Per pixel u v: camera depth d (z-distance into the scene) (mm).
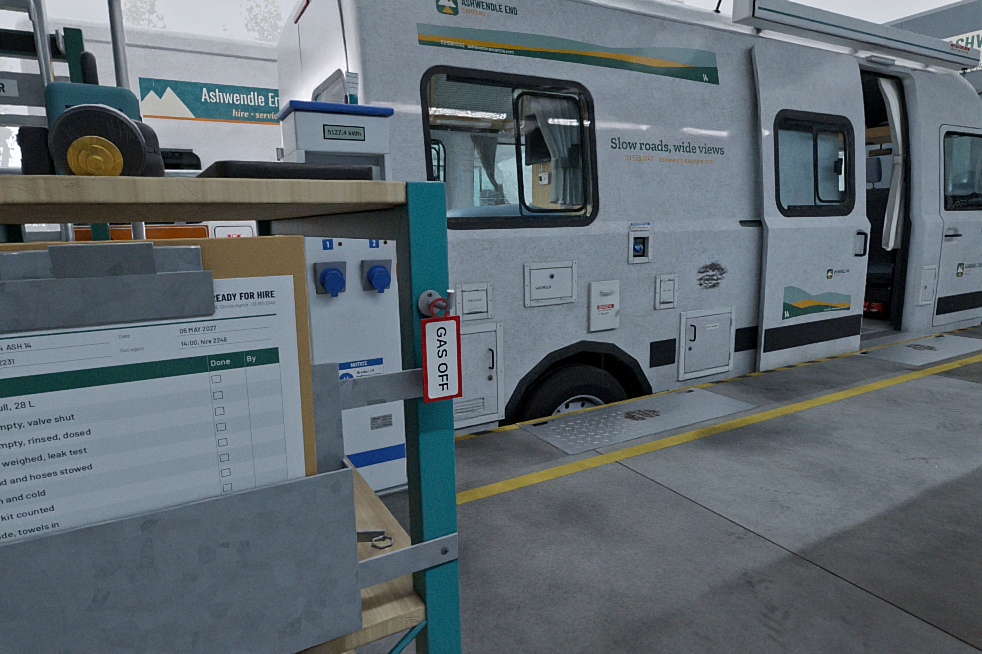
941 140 4153
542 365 2622
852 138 3484
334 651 495
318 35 2550
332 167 495
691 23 2984
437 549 524
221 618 417
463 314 2392
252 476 416
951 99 4242
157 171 665
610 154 2724
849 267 3513
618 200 2759
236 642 425
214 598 413
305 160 1651
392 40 2208
